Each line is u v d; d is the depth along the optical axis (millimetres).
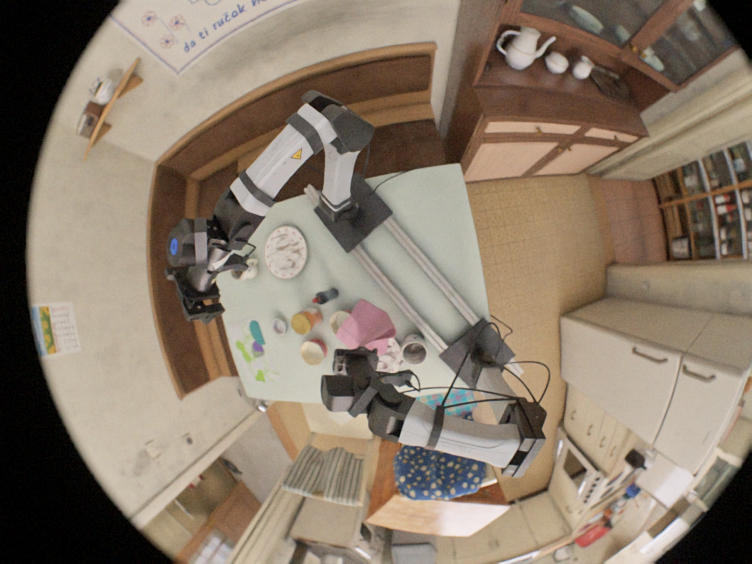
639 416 527
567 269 1470
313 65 626
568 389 1327
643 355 583
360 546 681
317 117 266
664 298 839
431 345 715
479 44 469
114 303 346
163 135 524
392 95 904
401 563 584
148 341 520
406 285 723
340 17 442
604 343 918
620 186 1495
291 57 553
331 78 700
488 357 573
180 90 385
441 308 720
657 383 478
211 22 213
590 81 625
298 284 723
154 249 651
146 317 548
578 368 1160
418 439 265
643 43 206
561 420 1399
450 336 716
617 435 673
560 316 1457
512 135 791
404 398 320
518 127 733
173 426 447
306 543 547
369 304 717
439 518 625
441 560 693
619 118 637
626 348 736
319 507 972
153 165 619
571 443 1097
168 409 475
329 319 719
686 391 293
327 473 679
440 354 679
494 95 635
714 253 756
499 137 809
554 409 1425
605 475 608
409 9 459
